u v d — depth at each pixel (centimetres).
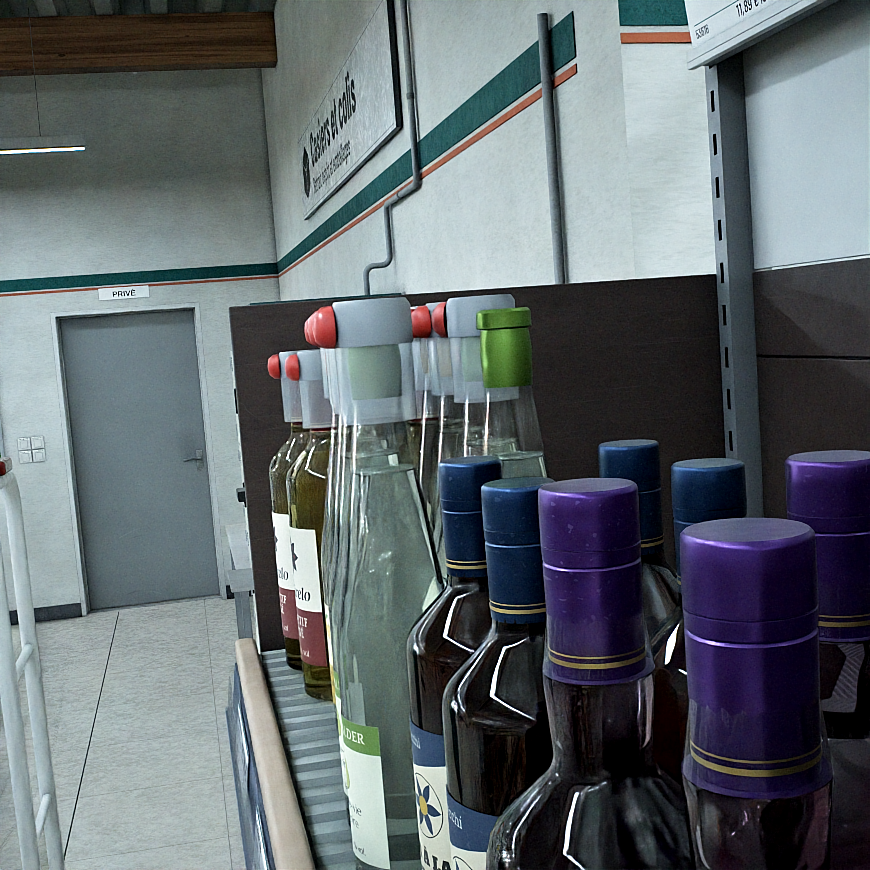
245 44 662.9
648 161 179.5
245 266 783.5
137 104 759.1
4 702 245.7
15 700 246.4
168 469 798.1
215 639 691.9
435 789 54.3
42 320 756.2
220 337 783.7
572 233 206.7
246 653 115.4
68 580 773.1
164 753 502.6
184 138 767.8
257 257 785.1
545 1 208.6
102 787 467.7
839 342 113.9
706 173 181.9
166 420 795.2
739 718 25.4
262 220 783.9
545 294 127.9
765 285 127.3
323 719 98.0
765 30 111.5
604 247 192.1
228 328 784.4
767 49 122.5
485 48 249.2
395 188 361.1
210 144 772.0
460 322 73.4
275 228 778.3
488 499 45.7
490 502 45.6
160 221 768.5
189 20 654.7
